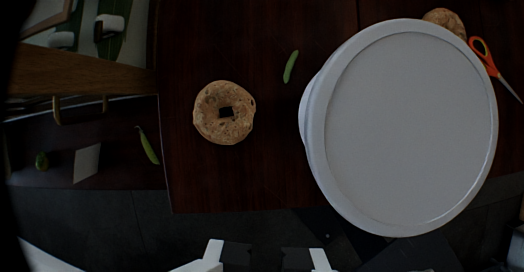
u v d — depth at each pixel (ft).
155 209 4.680
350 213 0.838
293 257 0.287
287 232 5.139
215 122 1.299
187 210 1.400
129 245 4.647
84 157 1.450
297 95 1.427
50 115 1.547
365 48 0.791
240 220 4.971
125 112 1.692
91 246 4.476
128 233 4.622
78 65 0.731
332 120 0.800
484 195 5.827
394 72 0.813
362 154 0.826
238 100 1.304
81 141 1.639
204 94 1.257
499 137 1.671
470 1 1.526
